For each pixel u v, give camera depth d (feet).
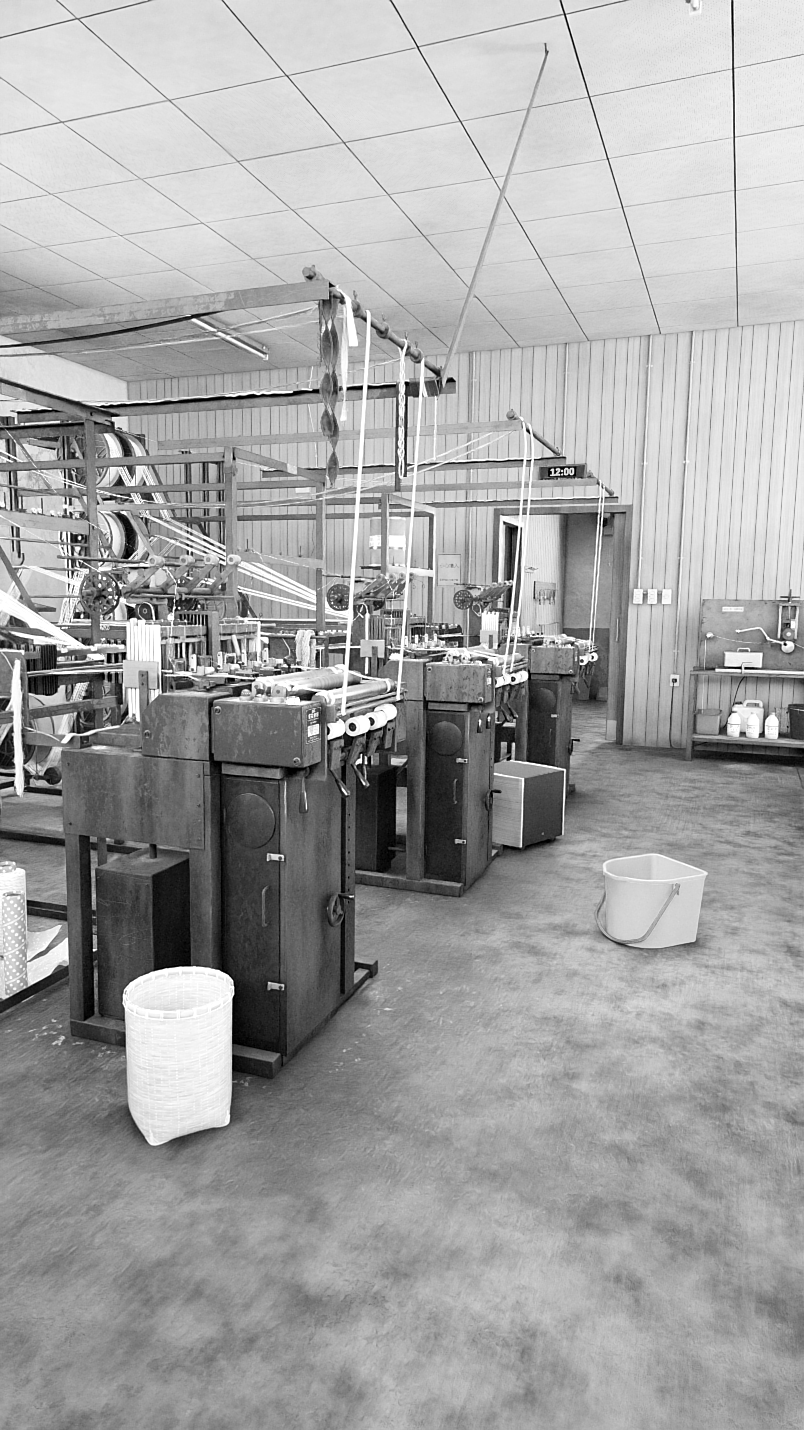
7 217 17.923
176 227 18.224
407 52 12.377
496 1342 5.134
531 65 12.634
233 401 10.157
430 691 12.497
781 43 12.154
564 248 19.020
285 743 7.433
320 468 16.006
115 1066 8.048
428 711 12.785
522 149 14.925
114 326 24.893
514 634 18.051
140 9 11.596
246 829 7.885
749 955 10.758
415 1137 7.034
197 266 20.334
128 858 8.812
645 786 20.544
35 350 27.208
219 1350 5.062
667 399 25.089
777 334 23.967
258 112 13.929
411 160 15.326
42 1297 5.433
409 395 9.426
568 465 26.115
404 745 12.714
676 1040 8.646
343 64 12.666
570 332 24.861
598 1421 4.667
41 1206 6.223
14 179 16.291
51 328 7.268
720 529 24.967
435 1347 5.095
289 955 7.972
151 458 13.697
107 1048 8.365
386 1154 6.817
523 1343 5.131
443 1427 4.618
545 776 15.253
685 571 25.407
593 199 16.723
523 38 12.046
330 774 8.571
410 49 12.312
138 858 8.815
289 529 29.623
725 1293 5.525
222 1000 6.992
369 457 28.366
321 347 6.639
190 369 29.377
